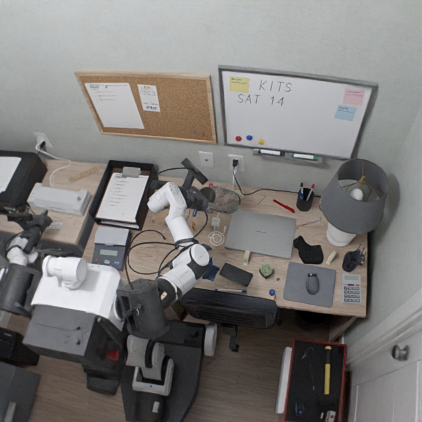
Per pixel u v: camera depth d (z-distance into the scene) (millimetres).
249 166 1875
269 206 1924
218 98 1509
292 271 1744
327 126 1524
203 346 2214
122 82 1485
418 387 1173
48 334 946
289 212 1903
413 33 1082
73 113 1715
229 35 1233
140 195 1893
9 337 1980
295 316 2334
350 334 2066
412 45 1121
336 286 1704
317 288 1672
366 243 1805
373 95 1326
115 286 1051
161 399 1873
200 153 1839
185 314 2414
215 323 2380
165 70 1416
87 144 1922
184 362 2101
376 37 1130
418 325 1198
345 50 1202
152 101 1561
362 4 1038
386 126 1470
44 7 1194
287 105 1464
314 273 1735
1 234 1889
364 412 1710
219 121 1628
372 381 1704
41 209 1890
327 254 1784
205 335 2148
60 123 1795
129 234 1824
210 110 1553
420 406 1121
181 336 2155
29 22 1257
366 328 1754
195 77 1405
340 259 1769
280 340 2314
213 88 1465
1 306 1004
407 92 1297
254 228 1842
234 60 1327
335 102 1403
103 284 1037
